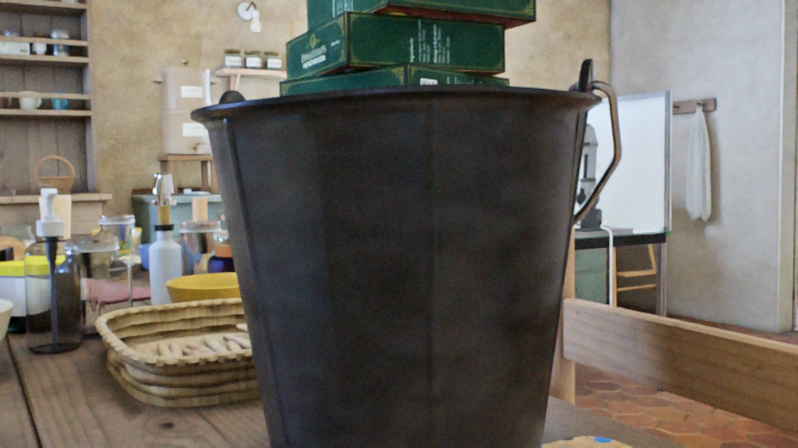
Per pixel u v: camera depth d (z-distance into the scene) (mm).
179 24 4040
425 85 452
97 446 643
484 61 577
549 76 5263
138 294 1416
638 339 724
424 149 469
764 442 2750
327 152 474
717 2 4734
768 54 4454
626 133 3549
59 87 3737
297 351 516
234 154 515
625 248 5489
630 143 3531
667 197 3338
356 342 495
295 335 514
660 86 5145
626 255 5485
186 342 971
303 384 519
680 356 679
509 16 568
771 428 2894
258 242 519
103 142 3893
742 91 4612
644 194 3473
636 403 3230
